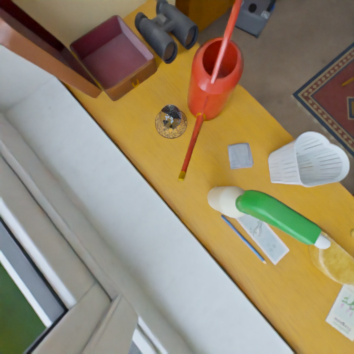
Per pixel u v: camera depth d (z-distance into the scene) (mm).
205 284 300
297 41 1311
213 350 285
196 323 291
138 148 356
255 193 152
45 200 259
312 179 294
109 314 205
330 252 304
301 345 307
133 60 381
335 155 275
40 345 146
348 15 1358
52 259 212
